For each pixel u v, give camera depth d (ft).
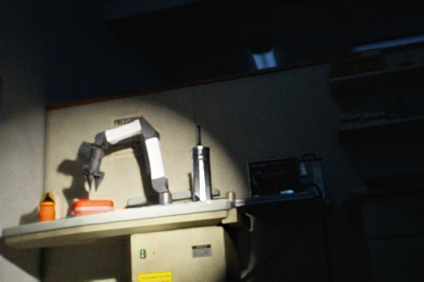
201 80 8.851
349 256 7.433
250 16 14.650
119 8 13.085
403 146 7.663
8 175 8.129
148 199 7.904
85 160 9.071
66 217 6.628
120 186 8.743
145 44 15.877
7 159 8.162
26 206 8.509
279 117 8.319
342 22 15.445
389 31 16.295
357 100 8.050
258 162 7.201
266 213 7.218
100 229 6.403
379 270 5.237
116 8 13.111
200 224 6.185
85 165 9.043
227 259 6.131
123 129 7.220
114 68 13.476
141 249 6.330
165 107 8.937
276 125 8.295
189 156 8.554
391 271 5.204
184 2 12.600
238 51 16.897
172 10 12.940
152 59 16.995
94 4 12.716
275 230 7.825
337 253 7.489
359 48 16.864
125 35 14.081
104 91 12.572
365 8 14.707
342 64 7.697
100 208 6.869
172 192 8.455
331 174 7.835
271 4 13.021
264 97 8.488
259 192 7.078
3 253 7.725
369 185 5.434
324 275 7.452
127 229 6.362
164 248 6.263
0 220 7.764
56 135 9.384
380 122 7.241
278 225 7.834
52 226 6.674
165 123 8.849
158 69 17.693
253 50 16.390
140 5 12.934
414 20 15.679
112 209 6.721
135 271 6.280
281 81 8.487
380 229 5.345
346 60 7.701
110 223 6.373
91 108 9.344
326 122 8.085
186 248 6.188
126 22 13.660
